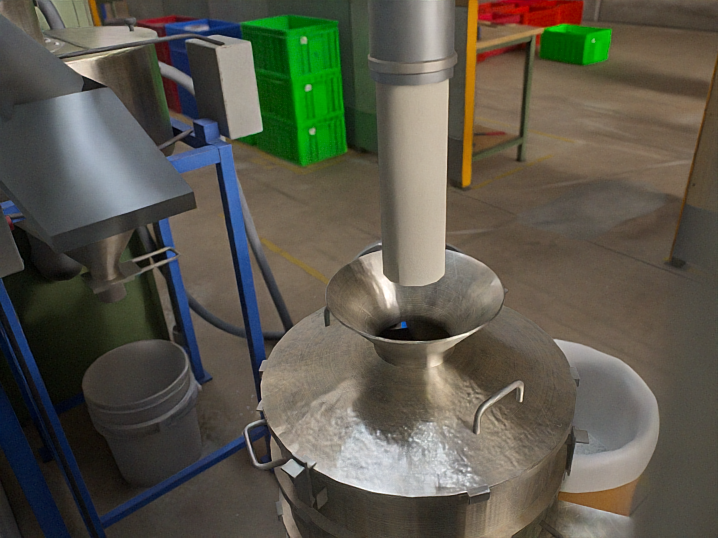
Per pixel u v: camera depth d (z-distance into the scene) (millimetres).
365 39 3950
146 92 1349
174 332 2248
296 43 3859
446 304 948
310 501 810
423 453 784
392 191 765
